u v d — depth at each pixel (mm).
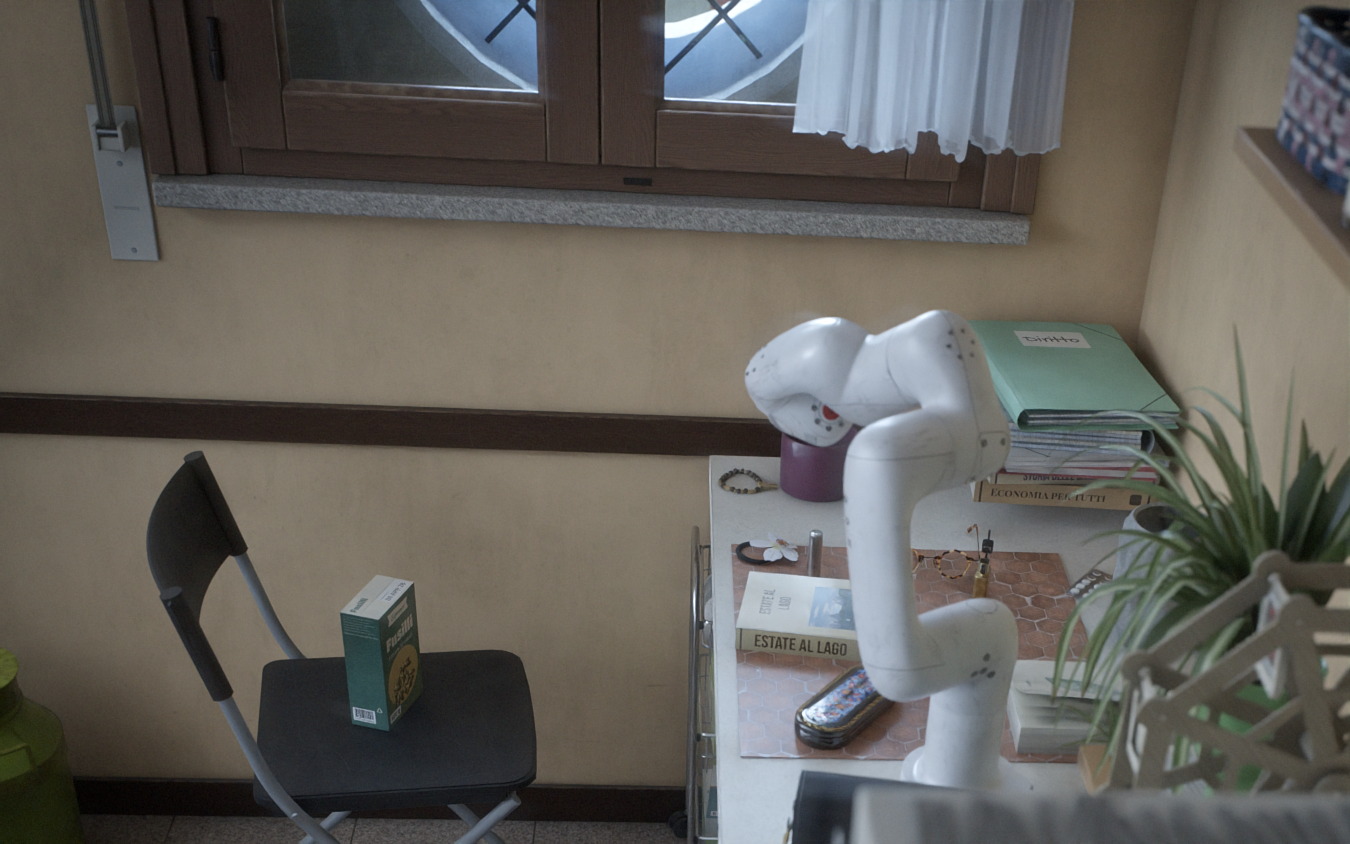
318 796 2448
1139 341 2719
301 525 2830
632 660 3017
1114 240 2637
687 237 2595
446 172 2518
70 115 2442
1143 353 2695
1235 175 2265
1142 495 2519
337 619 2935
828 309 2673
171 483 2453
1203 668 1516
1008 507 2618
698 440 2769
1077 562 2495
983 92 2499
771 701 2154
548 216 2515
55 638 2923
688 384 2730
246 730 2341
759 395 1878
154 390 2682
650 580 2928
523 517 2846
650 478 2819
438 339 2662
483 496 2819
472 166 2516
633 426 2748
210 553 2532
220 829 3113
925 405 1727
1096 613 2383
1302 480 1524
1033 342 2591
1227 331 2289
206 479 2523
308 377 2685
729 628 2289
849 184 2564
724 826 1952
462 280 2612
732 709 2139
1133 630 1710
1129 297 2691
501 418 2727
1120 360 2572
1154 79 2504
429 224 2560
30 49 2389
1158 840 810
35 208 2512
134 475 2761
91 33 2353
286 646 2708
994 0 2428
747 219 2535
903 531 1682
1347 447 1878
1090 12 2445
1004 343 2575
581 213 2515
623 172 2534
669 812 3198
